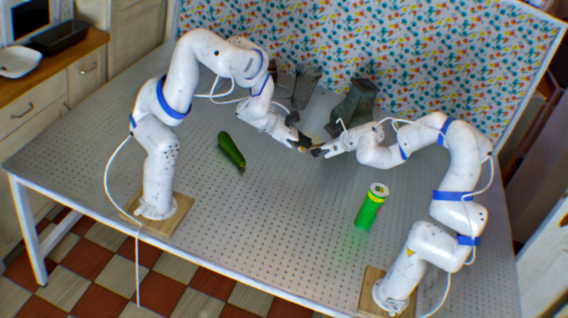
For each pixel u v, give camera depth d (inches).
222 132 68.24
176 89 44.65
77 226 85.48
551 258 64.88
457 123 44.28
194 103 76.51
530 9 69.53
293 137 62.04
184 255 53.32
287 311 81.95
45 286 72.93
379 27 81.11
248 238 55.80
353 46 84.75
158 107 45.90
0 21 61.68
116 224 54.09
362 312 49.99
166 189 51.67
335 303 50.62
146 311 74.99
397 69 84.70
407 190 70.89
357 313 50.11
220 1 87.22
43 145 59.67
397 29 80.29
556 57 143.14
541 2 230.94
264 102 56.86
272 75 81.10
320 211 62.43
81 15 80.33
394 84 86.63
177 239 52.81
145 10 90.85
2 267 69.71
